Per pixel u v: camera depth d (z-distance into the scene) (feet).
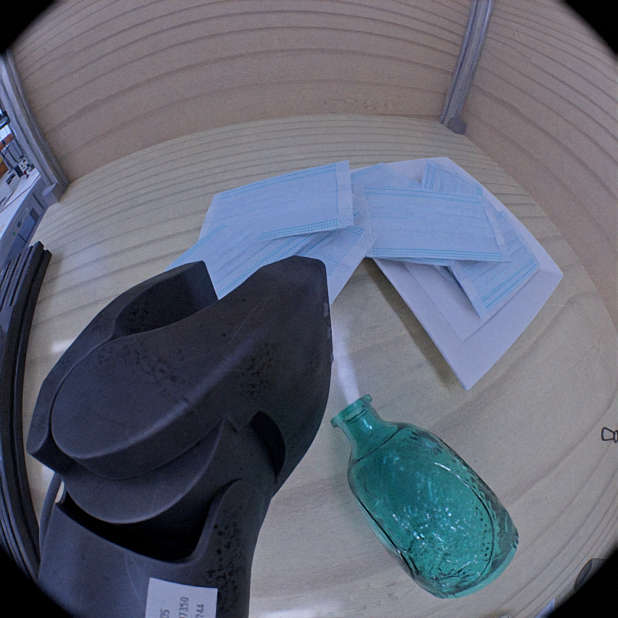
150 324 0.314
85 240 0.913
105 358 0.183
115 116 1.051
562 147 0.846
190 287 0.389
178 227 0.934
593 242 0.860
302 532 0.454
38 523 0.258
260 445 0.260
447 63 1.228
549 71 0.589
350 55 1.181
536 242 0.905
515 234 0.841
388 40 1.073
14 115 0.456
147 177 1.153
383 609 0.300
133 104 1.048
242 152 1.244
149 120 1.208
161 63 0.890
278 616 0.292
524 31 0.515
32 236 0.979
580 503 0.344
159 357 0.180
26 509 0.246
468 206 0.783
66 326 0.689
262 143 1.302
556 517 0.355
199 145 1.320
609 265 0.763
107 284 0.790
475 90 1.305
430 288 0.786
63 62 0.476
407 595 0.322
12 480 0.262
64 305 0.733
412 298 0.714
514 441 0.549
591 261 0.907
